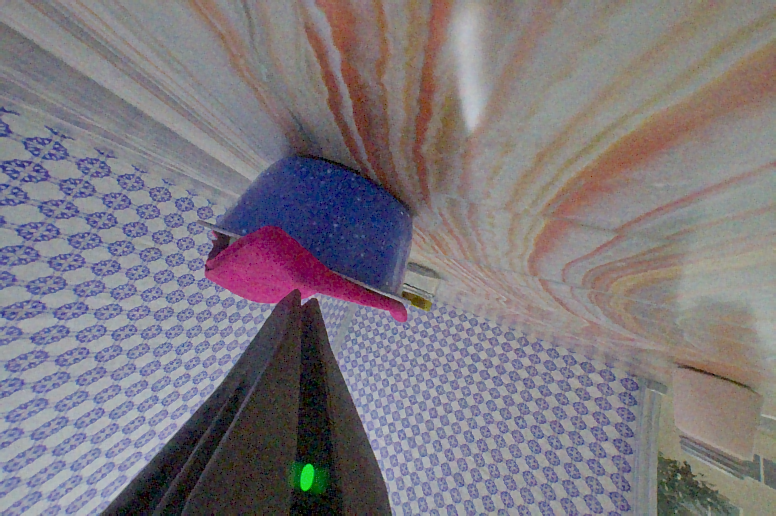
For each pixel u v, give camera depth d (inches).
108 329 23.79
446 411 42.24
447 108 3.55
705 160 3.18
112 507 3.20
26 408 22.05
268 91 4.77
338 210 5.74
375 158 5.53
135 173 22.34
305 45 3.51
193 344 29.73
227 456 2.26
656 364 19.44
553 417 37.31
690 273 5.65
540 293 11.85
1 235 18.83
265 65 4.17
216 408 3.77
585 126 3.15
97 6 4.70
